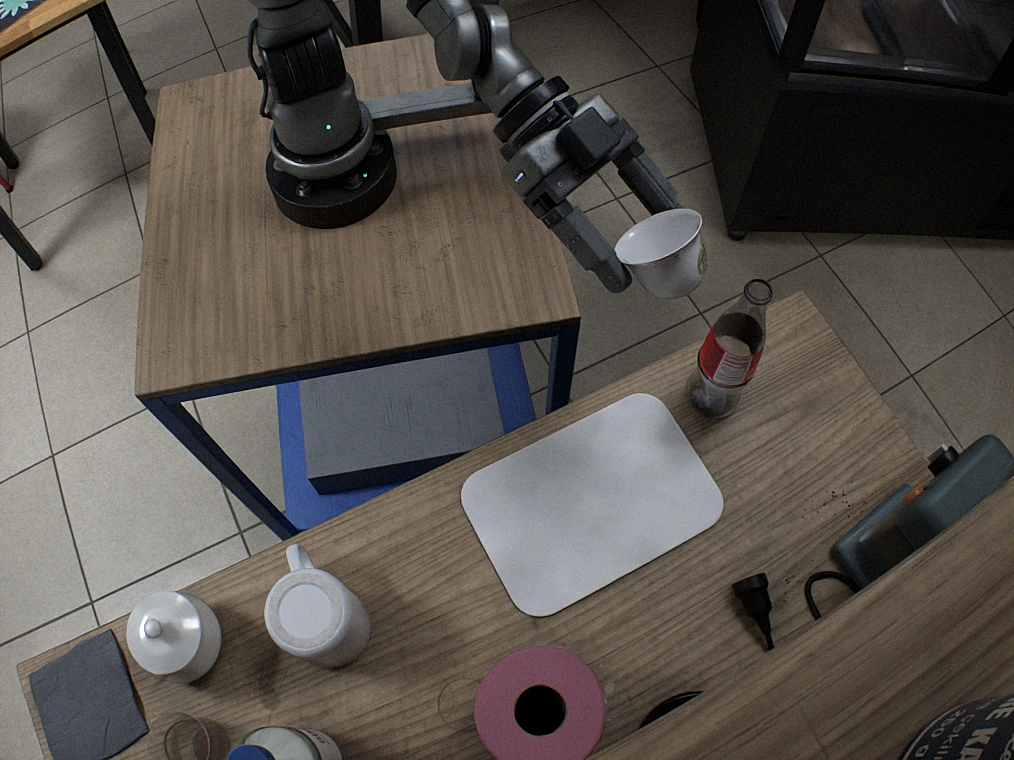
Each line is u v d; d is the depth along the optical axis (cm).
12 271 200.7
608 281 60.9
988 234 194.2
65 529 168.0
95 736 67.2
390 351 91.4
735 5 171.8
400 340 91.3
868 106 153.2
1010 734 19.8
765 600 71.3
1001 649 28.0
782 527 77.3
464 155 103.6
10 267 201.4
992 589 29.1
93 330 191.5
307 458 149.4
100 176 215.1
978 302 194.8
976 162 167.4
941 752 23.2
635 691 70.6
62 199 211.8
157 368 89.9
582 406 83.3
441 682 71.0
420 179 101.8
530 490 79.0
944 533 30.4
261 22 75.4
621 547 76.4
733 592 74.5
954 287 196.8
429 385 156.1
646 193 63.1
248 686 70.5
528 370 185.8
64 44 245.8
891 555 73.8
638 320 191.7
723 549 76.5
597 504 78.3
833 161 170.1
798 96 151.7
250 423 180.1
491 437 151.3
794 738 26.9
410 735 68.8
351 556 76.3
